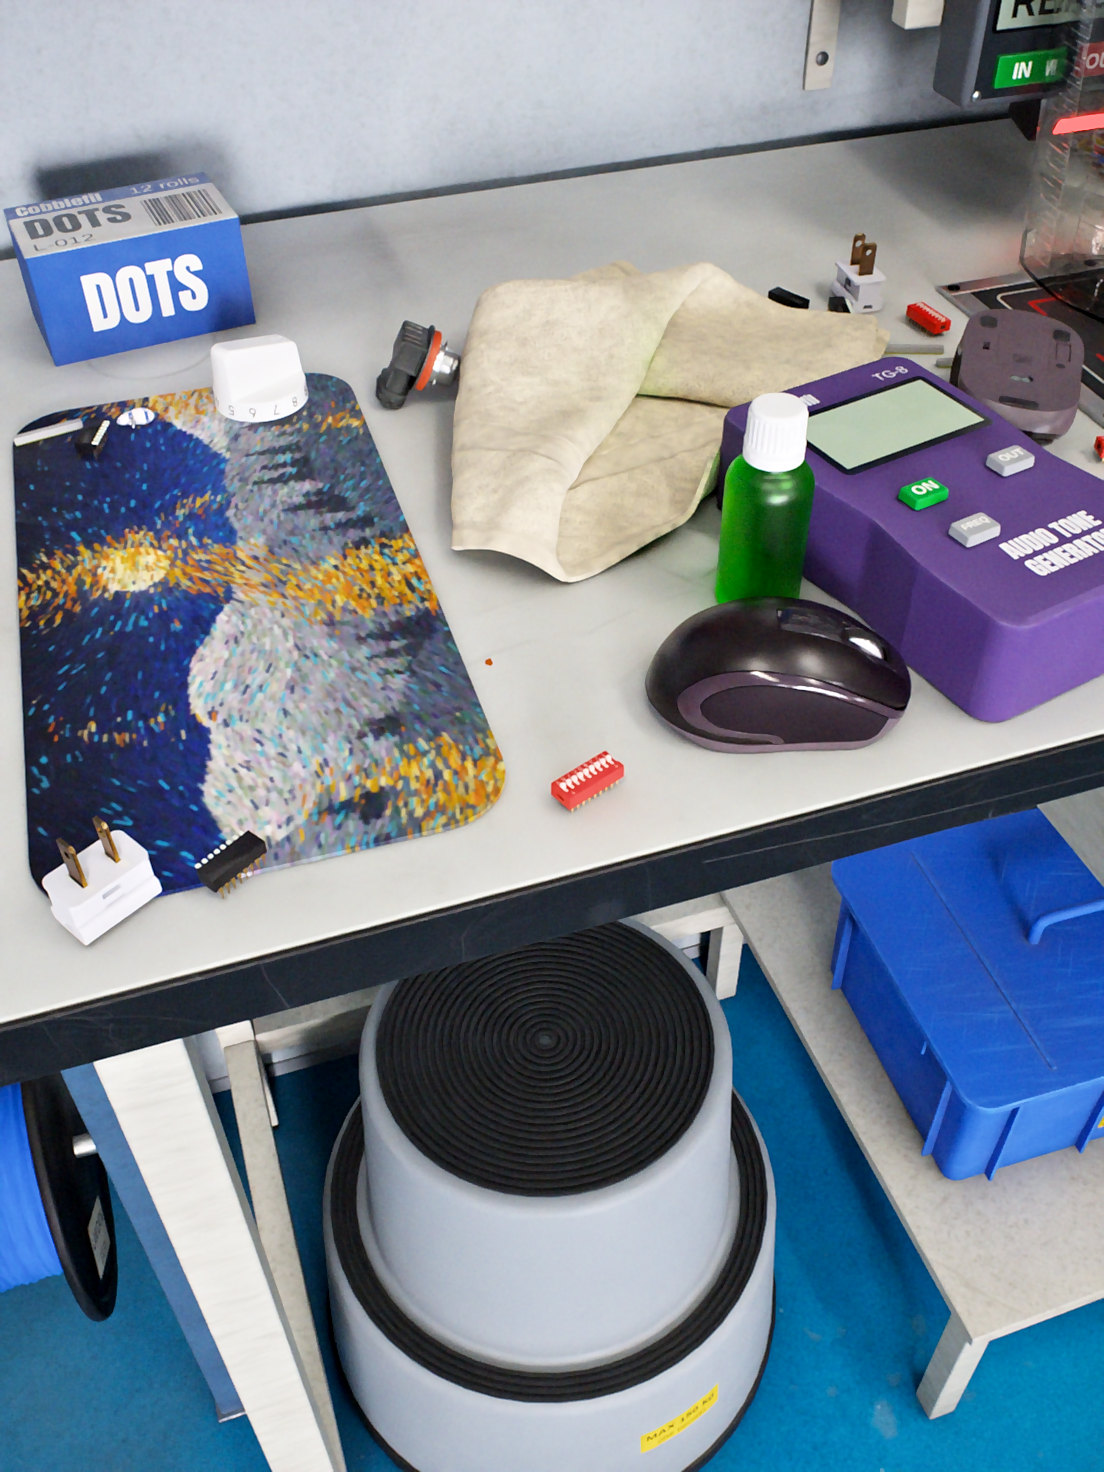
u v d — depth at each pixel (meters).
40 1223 1.011
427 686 0.505
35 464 0.619
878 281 0.711
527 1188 0.904
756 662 0.463
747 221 0.810
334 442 0.629
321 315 0.727
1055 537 0.491
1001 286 0.738
